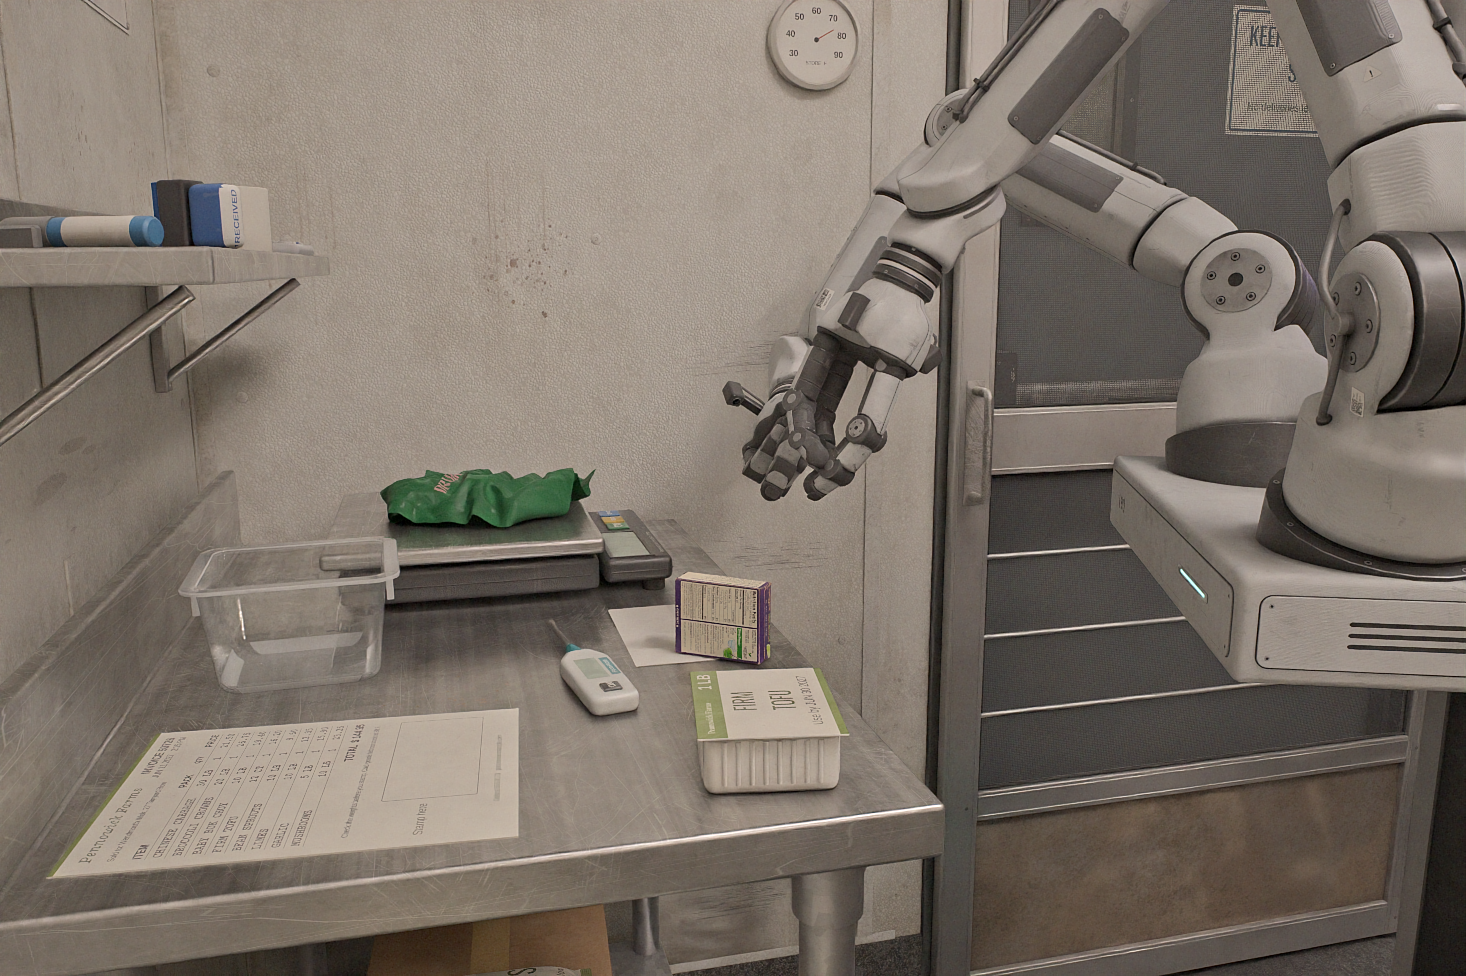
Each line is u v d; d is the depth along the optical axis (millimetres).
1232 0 1798
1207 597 862
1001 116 972
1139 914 1963
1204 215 1200
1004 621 1908
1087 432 1747
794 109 1580
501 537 1204
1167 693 1881
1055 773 1866
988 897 1879
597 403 1590
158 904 648
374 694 964
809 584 1720
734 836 728
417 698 955
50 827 734
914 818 758
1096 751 1878
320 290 1474
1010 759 1963
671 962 1785
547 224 1528
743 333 1622
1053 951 1933
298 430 1500
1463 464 738
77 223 730
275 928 665
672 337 1598
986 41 1591
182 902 651
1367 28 775
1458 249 711
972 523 1728
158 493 1263
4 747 674
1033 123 970
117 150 1169
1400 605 768
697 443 1636
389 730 886
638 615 1175
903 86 1611
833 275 1409
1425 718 1138
